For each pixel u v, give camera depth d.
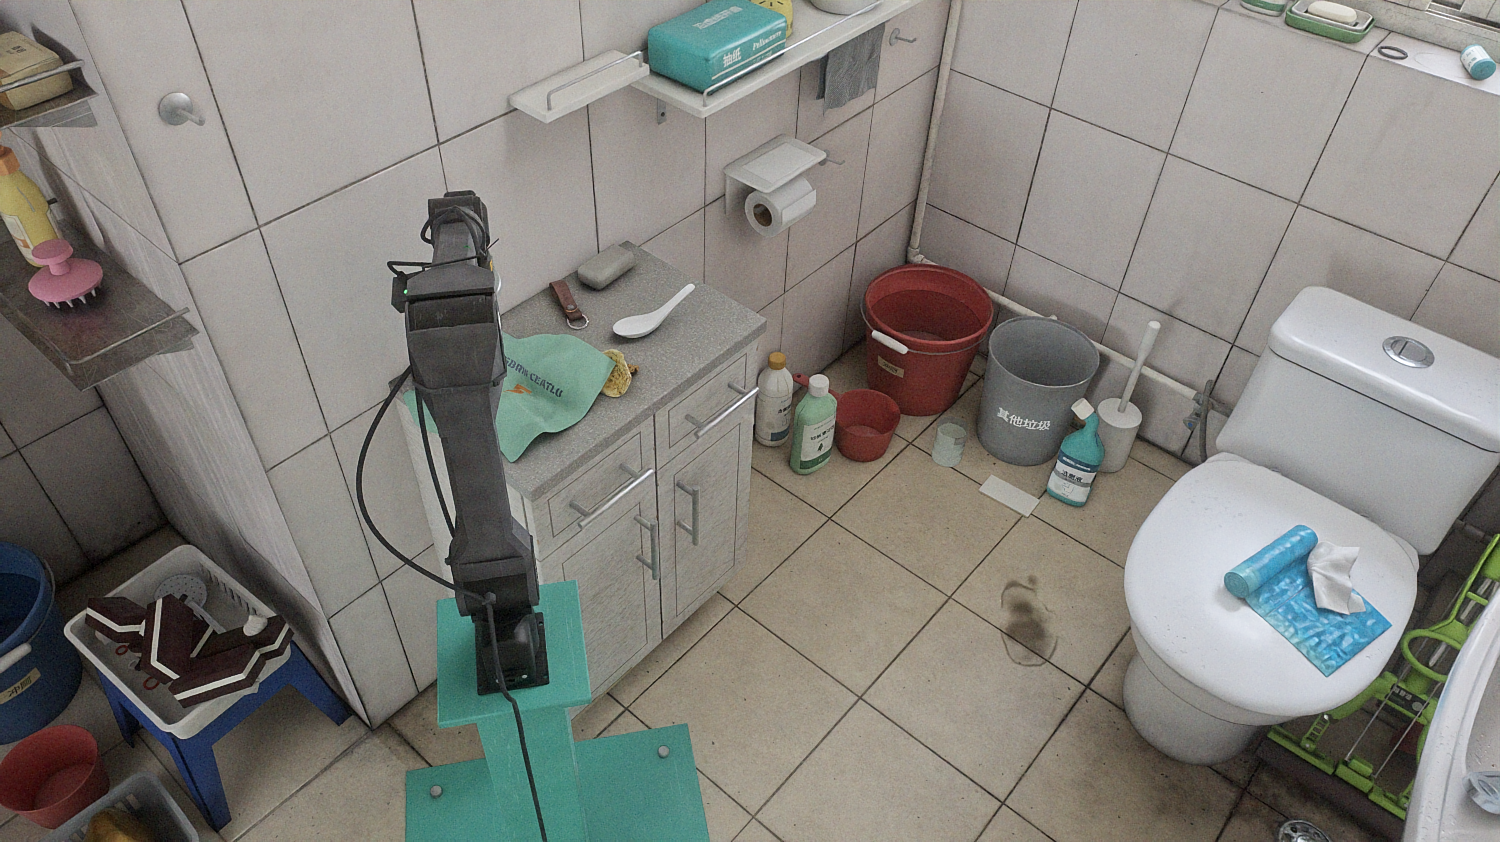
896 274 2.463
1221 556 1.651
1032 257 2.375
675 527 1.725
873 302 2.455
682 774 1.808
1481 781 0.945
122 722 1.769
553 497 1.411
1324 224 1.912
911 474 2.335
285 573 1.652
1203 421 2.055
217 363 1.267
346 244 1.316
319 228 1.274
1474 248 1.770
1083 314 2.364
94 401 1.925
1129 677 1.934
